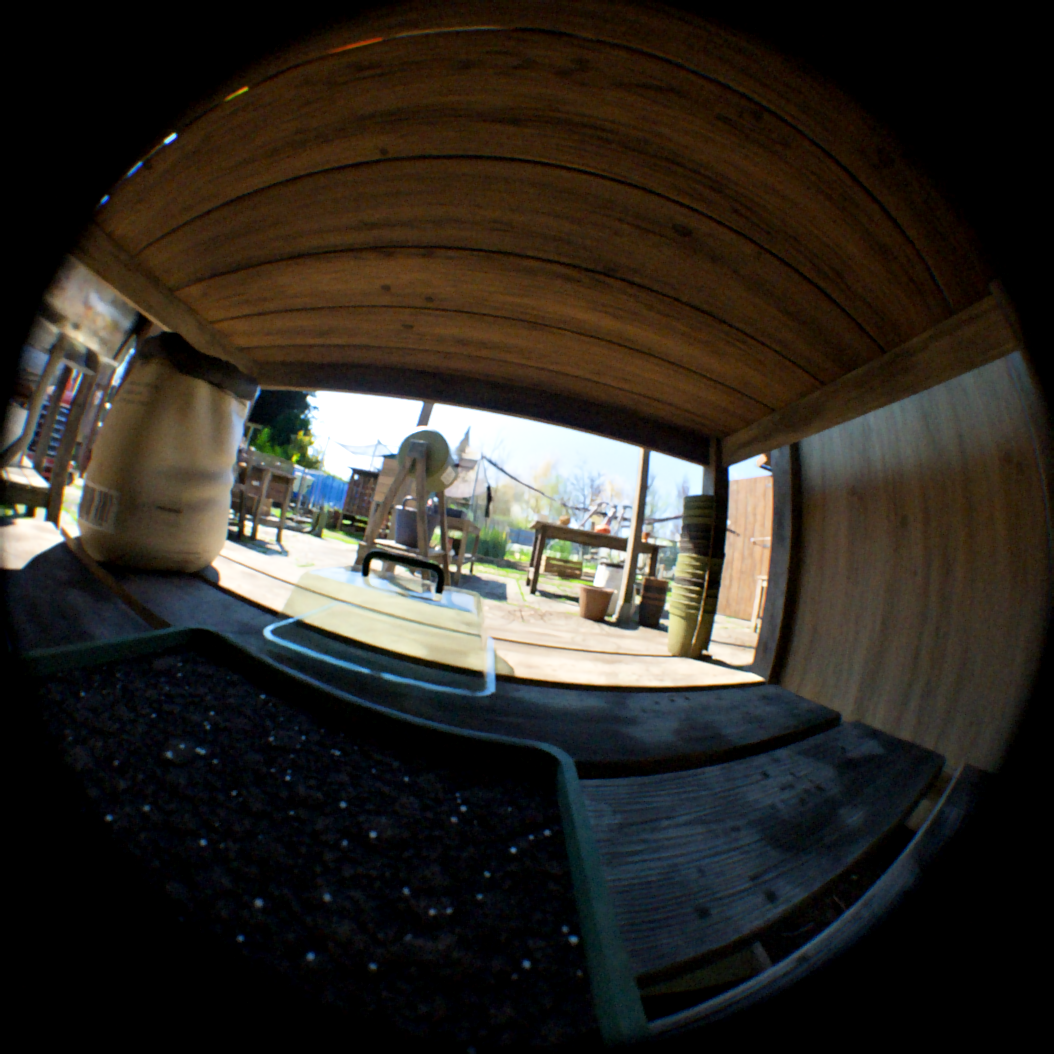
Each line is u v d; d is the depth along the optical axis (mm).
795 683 393
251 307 315
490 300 340
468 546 6057
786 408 381
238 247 188
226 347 396
